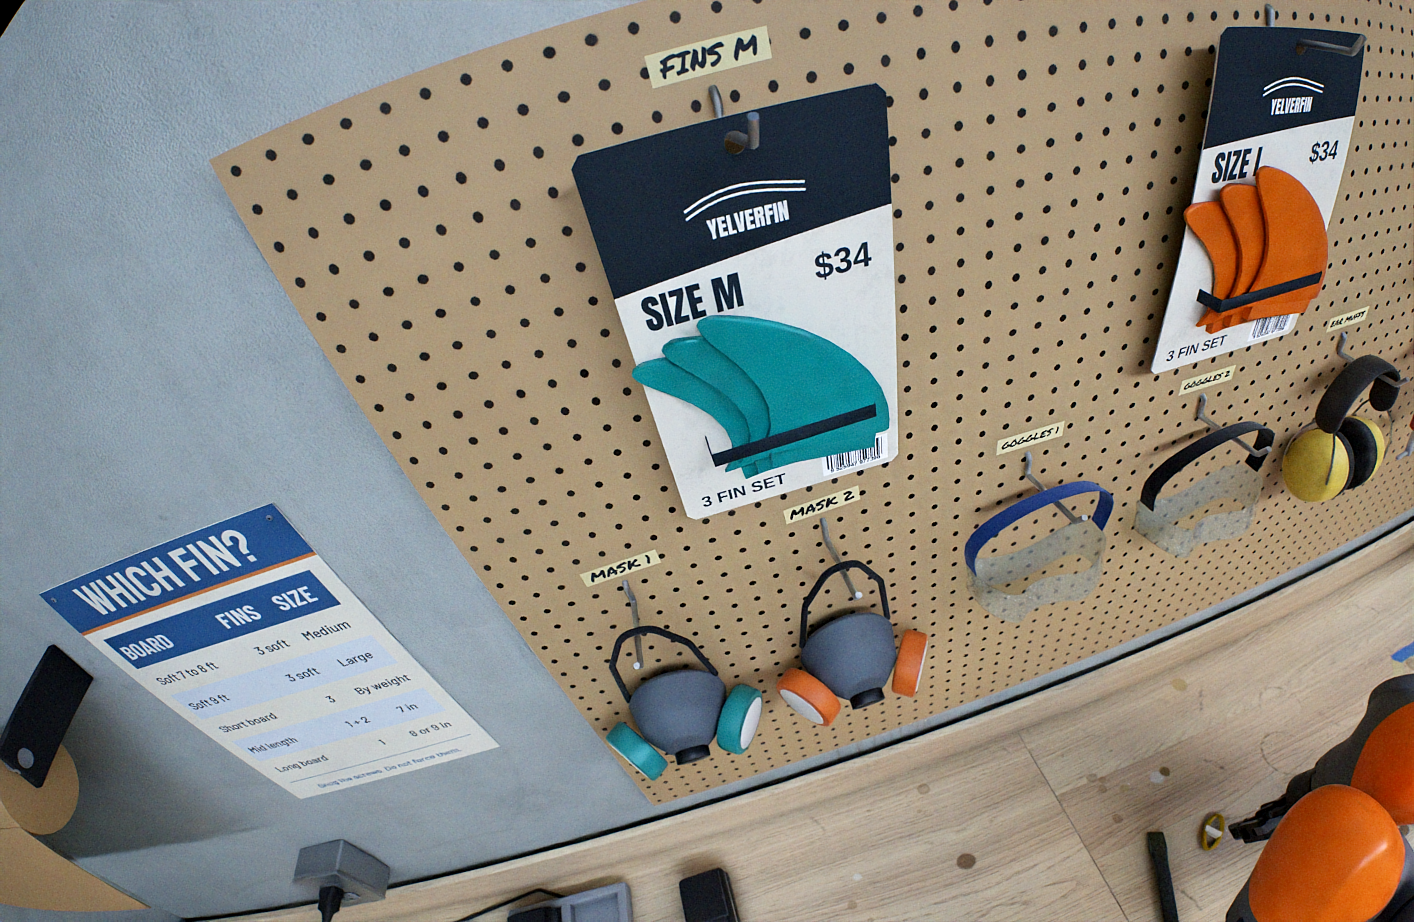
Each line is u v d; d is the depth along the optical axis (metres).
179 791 0.673
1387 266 0.541
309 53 0.300
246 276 0.364
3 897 0.486
